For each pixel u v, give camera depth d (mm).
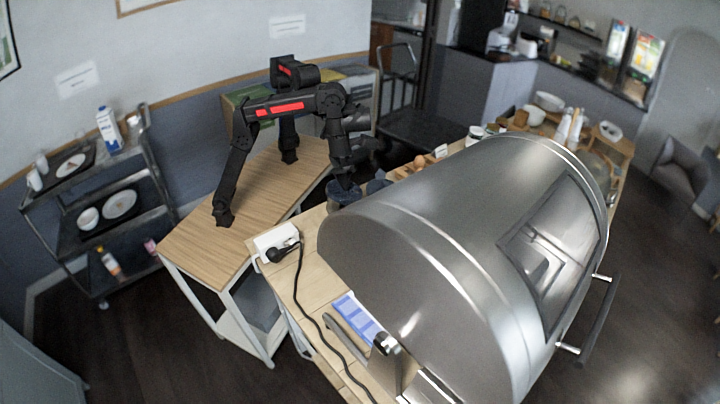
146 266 1432
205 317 1143
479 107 2886
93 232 1117
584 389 1109
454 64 2881
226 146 1939
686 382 926
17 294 984
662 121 2474
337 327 621
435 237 301
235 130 693
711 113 1805
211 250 856
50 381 615
